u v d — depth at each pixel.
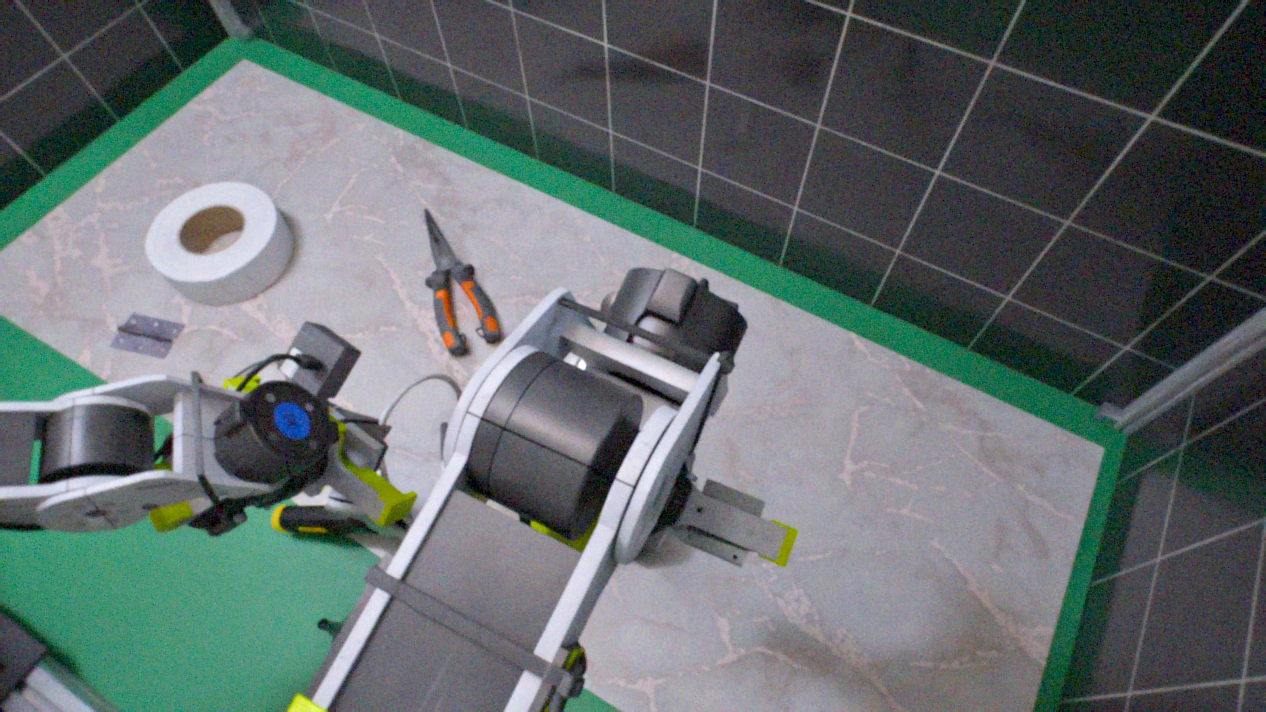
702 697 0.677
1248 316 0.638
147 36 1.030
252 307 0.887
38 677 0.650
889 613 0.714
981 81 0.594
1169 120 0.543
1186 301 0.658
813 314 0.887
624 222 0.957
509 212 0.961
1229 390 0.653
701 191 0.886
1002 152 0.635
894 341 0.869
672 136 0.835
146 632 0.707
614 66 0.794
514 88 0.912
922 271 0.800
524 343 0.258
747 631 0.706
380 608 0.222
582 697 0.680
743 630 0.706
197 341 0.864
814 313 0.888
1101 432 0.812
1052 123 0.591
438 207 0.965
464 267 0.888
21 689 0.652
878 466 0.788
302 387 0.517
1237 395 0.637
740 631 0.705
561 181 0.992
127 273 0.912
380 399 0.827
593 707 0.675
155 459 0.466
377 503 0.549
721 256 0.930
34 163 0.975
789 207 0.829
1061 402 0.830
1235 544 0.543
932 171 0.689
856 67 0.643
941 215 0.725
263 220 0.885
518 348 0.250
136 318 0.878
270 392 0.462
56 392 0.834
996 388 0.839
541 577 0.223
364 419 0.634
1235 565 0.532
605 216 0.962
